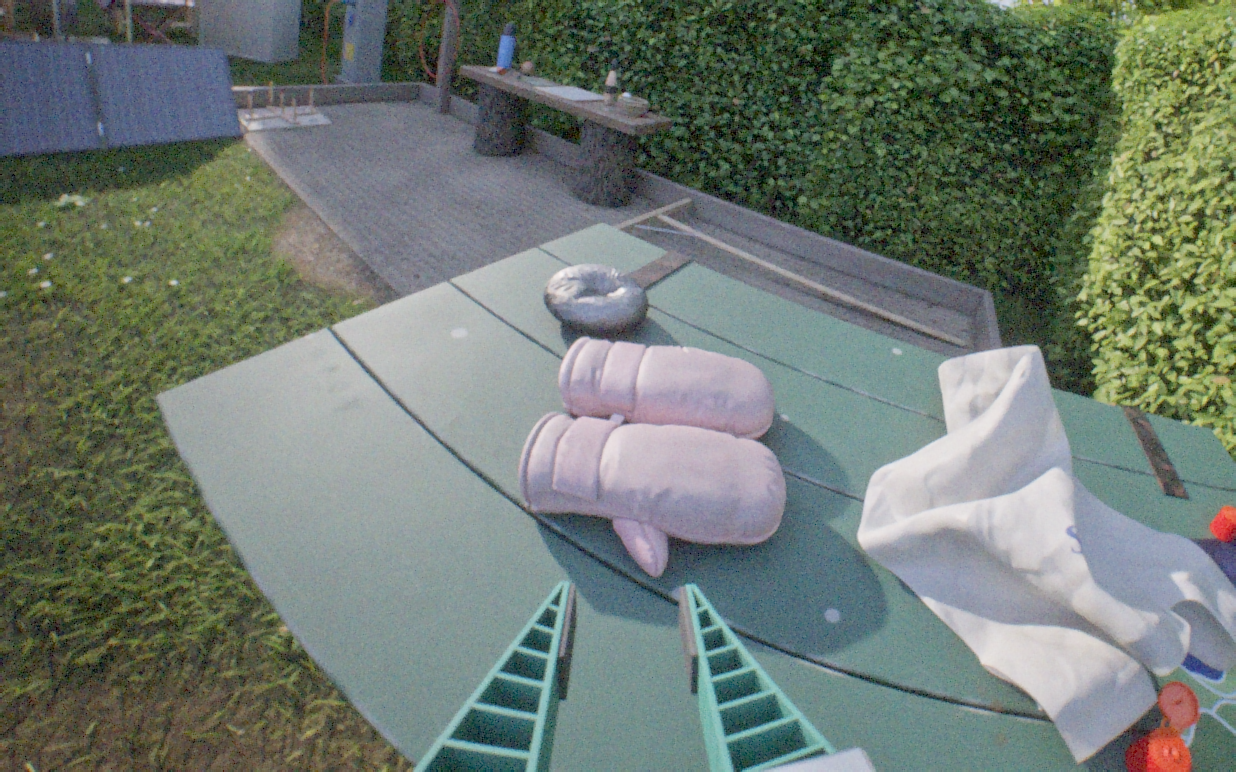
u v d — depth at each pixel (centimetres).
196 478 11.0
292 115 159.7
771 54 234.8
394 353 25.4
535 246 145.5
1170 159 115.4
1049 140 208.0
